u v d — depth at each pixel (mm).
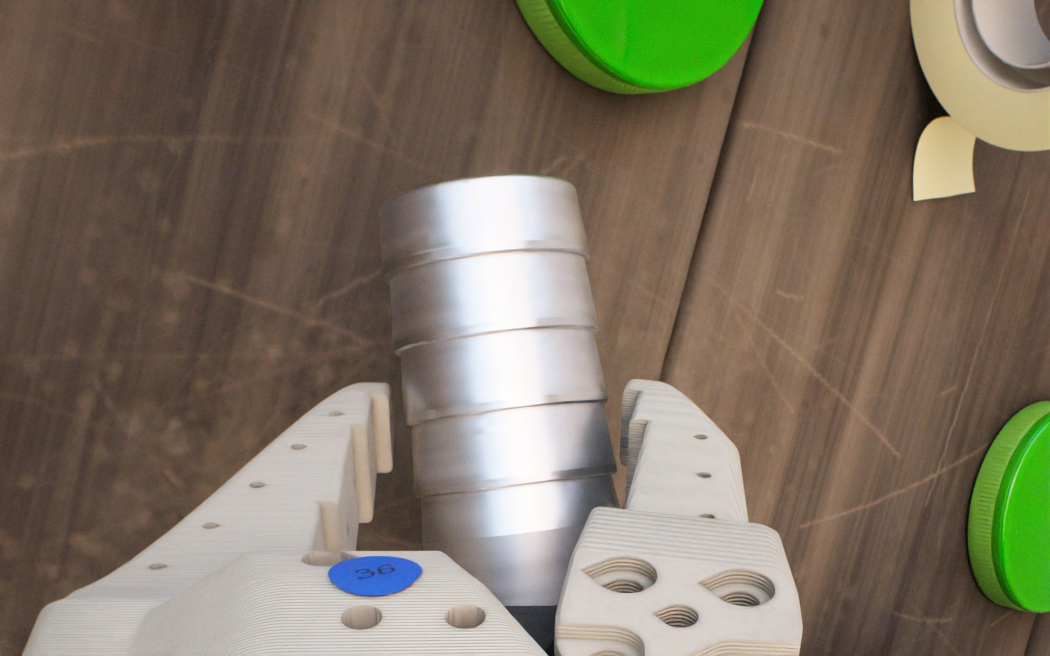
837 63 250
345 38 187
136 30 169
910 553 302
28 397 171
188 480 188
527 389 166
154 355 180
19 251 166
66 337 172
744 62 236
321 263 193
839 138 256
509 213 164
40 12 161
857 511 286
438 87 198
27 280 168
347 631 106
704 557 118
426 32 195
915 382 289
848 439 279
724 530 126
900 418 288
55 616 119
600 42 203
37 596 178
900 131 266
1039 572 319
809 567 281
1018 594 317
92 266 172
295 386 195
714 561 117
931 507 303
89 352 175
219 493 149
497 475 167
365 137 193
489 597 111
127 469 182
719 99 234
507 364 166
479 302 164
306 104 186
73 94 166
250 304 187
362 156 193
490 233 163
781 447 266
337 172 191
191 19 173
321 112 187
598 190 222
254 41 179
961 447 305
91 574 182
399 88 194
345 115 190
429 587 111
